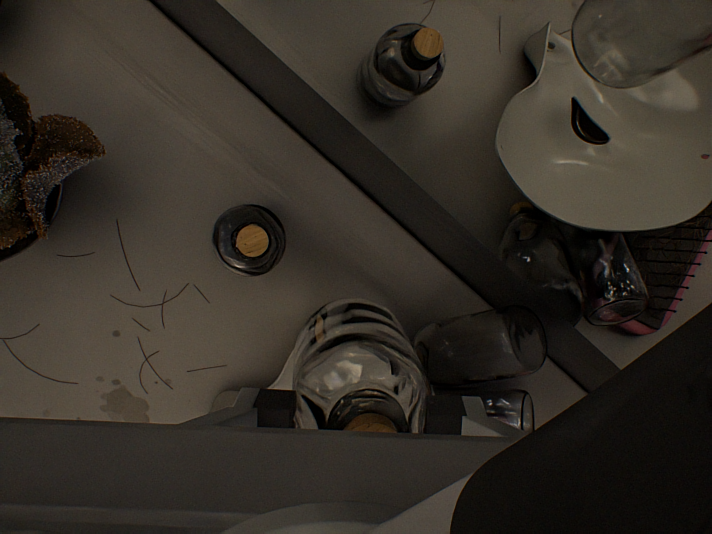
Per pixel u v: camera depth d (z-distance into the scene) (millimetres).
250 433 159
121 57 466
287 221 487
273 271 487
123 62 466
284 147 485
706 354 52
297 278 490
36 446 150
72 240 464
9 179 363
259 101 482
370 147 389
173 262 475
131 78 467
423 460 150
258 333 486
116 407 472
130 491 135
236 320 483
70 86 461
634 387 54
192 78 474
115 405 472
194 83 474
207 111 476
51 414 465
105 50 464
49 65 458
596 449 53
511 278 410
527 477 53
